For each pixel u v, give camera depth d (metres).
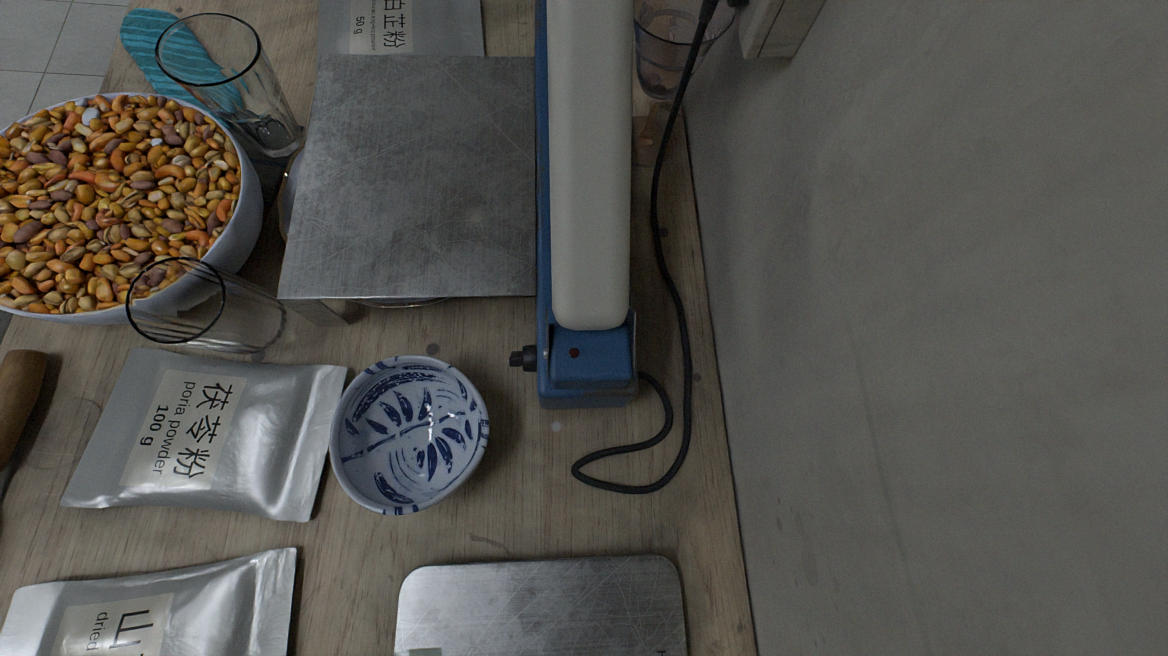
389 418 0.410
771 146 0.349
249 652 0.359
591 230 0.311
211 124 0.438
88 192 0.406
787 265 0.328
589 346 0.347
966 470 0.190
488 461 0.420
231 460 0.395
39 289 0.379
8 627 0.361
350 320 0.458
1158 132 0.133
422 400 0.417
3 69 1.567
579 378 0.340
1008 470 0.173
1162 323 0.132
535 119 0.464
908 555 0.222
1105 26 0.145
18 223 0.401
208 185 0.423
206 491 0.388
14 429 0.400
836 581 0.278
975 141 0.184
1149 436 0.136
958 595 0.196
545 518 0.406
